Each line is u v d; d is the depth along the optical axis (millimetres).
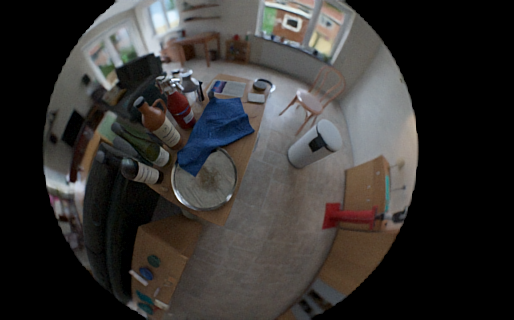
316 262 611
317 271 522
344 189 989
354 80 1024
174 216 798
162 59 2125
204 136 487
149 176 322
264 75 1862
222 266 721
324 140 622
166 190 387
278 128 1346
